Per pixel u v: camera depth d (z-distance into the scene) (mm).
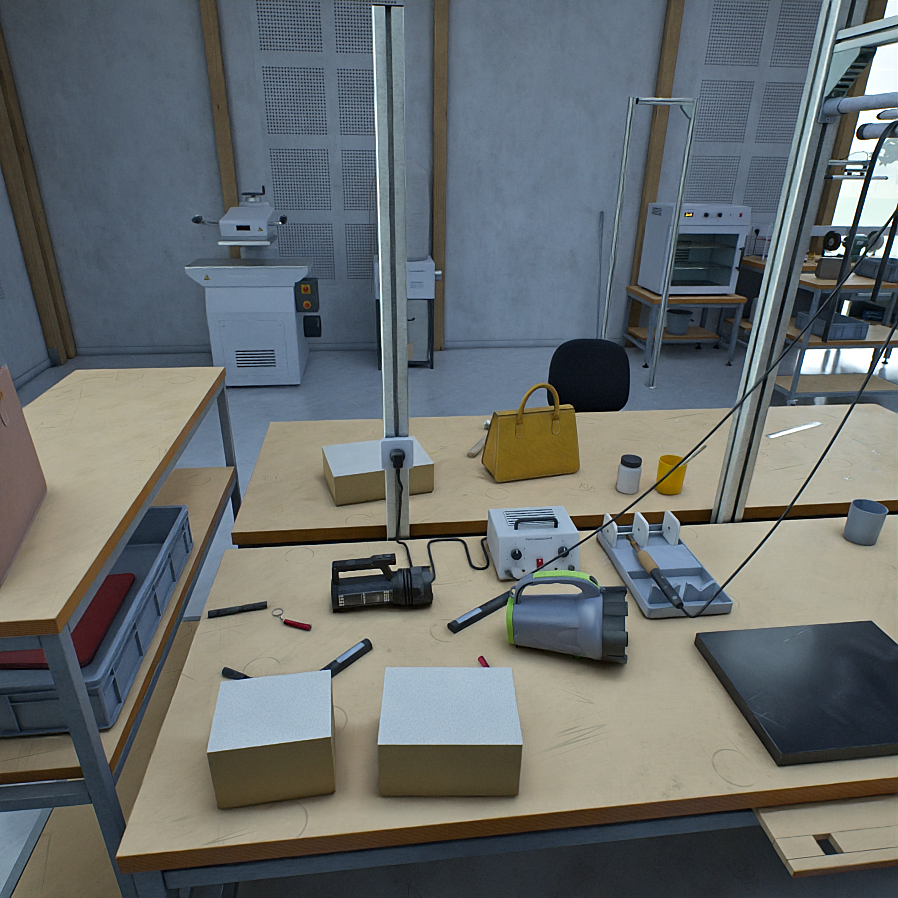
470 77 5301
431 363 5587
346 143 5397
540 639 1269
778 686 1189
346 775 1038
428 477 1899
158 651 1304
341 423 2426
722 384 5329
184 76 5065
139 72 5020
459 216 5747
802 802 1057
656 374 5558
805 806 1050
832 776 1049
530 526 1551
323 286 5862
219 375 1896
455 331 6183
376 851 996
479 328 6199
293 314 4836
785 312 1555
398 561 1595
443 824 966
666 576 1534
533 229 5870
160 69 5028
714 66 5481
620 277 6152
